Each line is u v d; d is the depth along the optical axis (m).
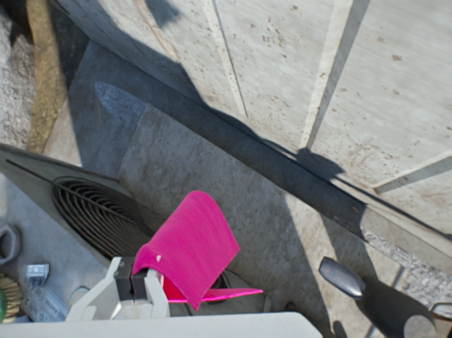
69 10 1.153
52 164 0.812
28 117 1.476
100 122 1.368
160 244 0.191
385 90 0.399
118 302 0.163
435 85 0.336
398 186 0.685
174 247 0.199
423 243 0.987
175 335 0.118
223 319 0.124
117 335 0.119
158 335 0.119
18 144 1.433
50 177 0.703
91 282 0.457
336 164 0.820
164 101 1.300
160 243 0.192
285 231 0.969
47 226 0.490
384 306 0.639
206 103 1.152
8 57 1.348
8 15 1.494
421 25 0.280
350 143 0.631
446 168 0.486
